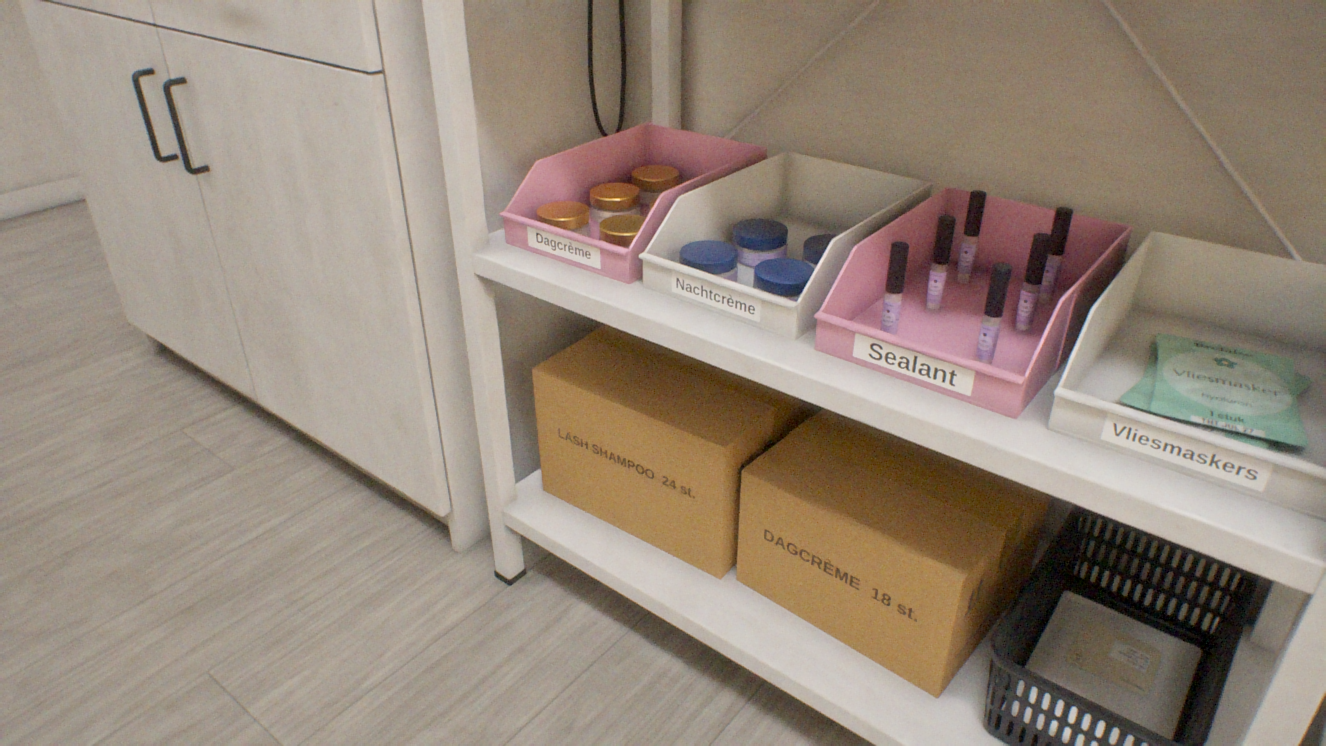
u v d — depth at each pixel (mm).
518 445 1394
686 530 1116
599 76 1282
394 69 1019
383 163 1050
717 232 1034
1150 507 651
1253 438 694
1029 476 703
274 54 1106
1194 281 864
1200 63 874
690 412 1080
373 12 979
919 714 944
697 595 1094
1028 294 836
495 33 1114
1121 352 828
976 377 747
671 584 1111
